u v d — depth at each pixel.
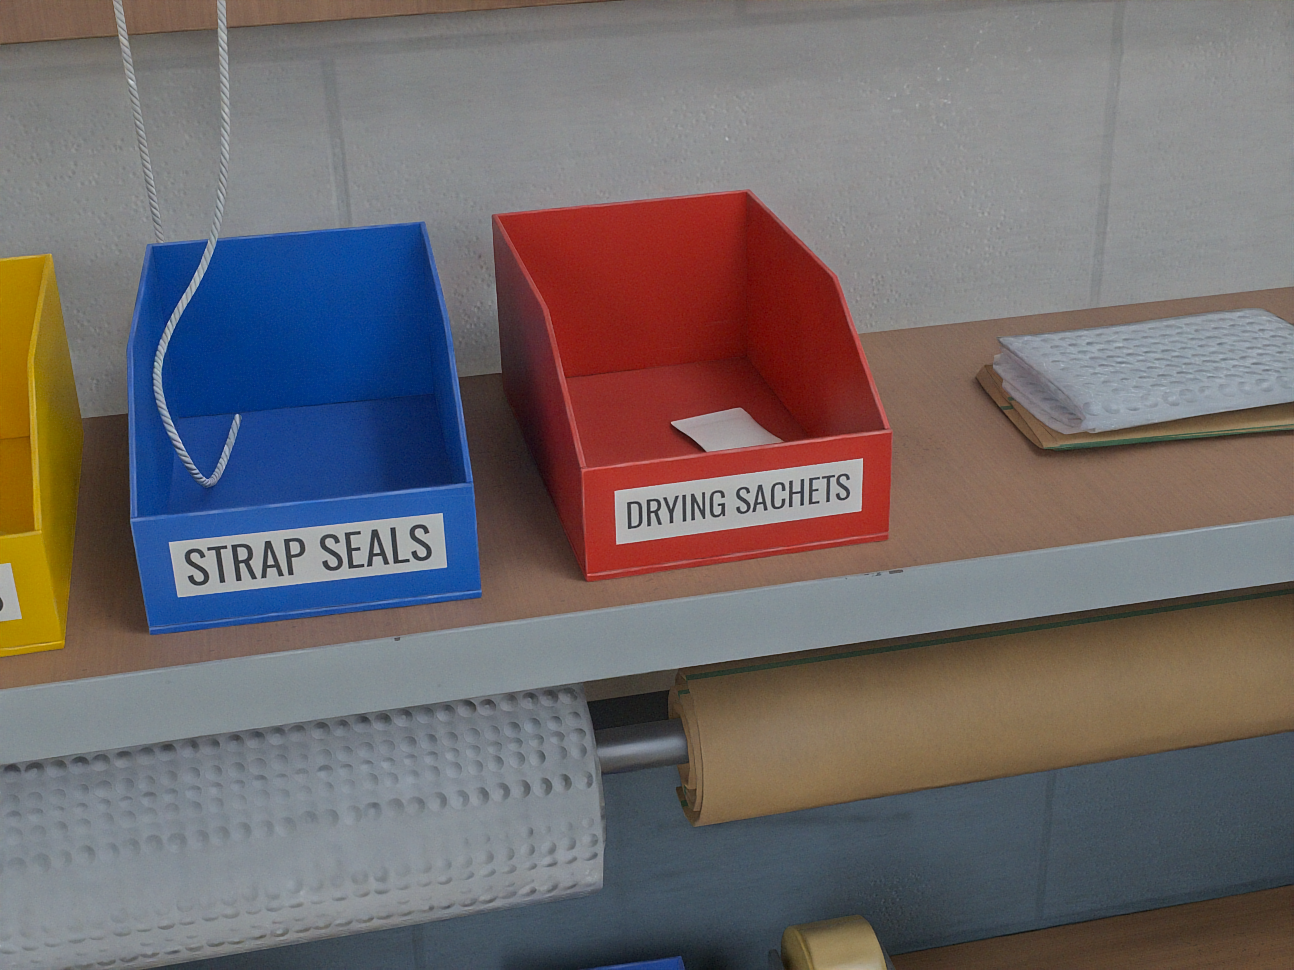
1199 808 1.307
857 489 0.793
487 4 0.900
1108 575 0.802
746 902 1.251
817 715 0.953
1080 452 0.886
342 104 0.952
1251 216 1.103
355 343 0.940
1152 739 1.000
